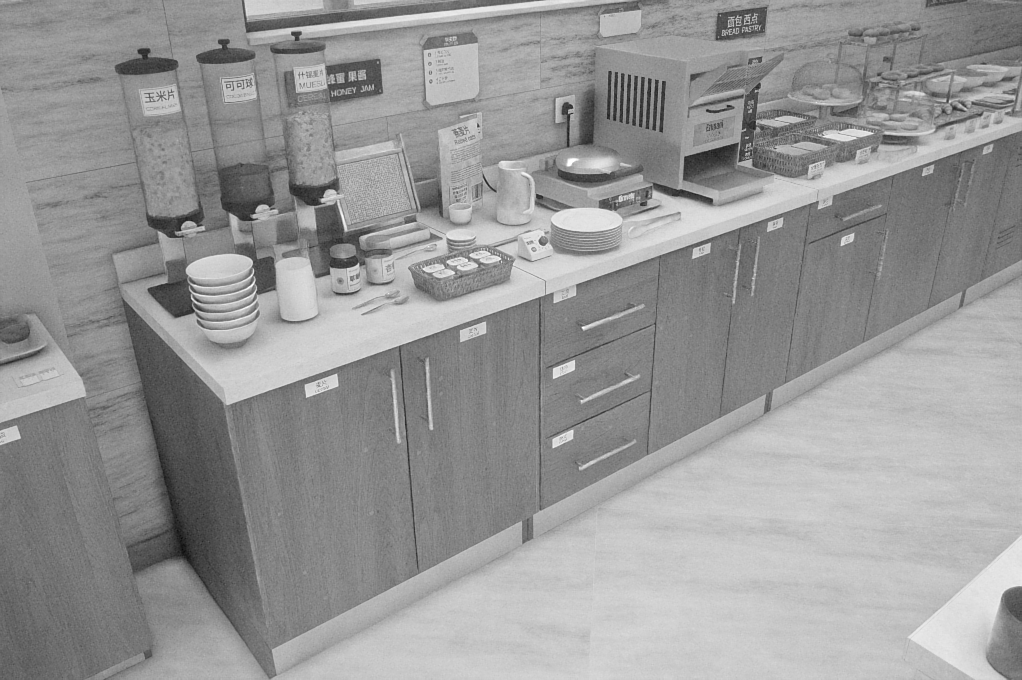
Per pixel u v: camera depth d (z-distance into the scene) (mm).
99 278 2267
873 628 2370
